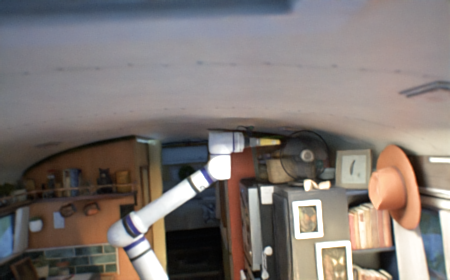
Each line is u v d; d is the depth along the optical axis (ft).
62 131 6.353
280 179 8.490
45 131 5.917
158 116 5.973
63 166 9.782
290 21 1.441
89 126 6.315
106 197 9.309
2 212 7.603
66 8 1.312
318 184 7.223
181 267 19.649
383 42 1.992
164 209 6.130
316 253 6.694
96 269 9.775
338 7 1.327
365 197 7.499
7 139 5.816
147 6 1.342
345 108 4.521
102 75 2.714
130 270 9.876
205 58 2.369
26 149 7.514
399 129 5.243
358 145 7.655
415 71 2.559
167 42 1.995
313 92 3.653
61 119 4.888
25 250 9.648
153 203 6.170
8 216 9.245
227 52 2.234
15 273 8.510
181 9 1.337
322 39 1.973
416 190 5.597
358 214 6.861
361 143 7.371
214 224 19.111
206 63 2.495
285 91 3.667
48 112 4.240
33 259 9.660
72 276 9.111
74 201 9.792
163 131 10.033
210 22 1.389
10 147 6.686
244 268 10.101
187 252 19.340
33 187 9.426
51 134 6.445
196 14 1.342
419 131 4.986
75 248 9.742
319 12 1.380
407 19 1.651
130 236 6.099
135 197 9.786
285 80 3.111
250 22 1.420
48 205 9.742
